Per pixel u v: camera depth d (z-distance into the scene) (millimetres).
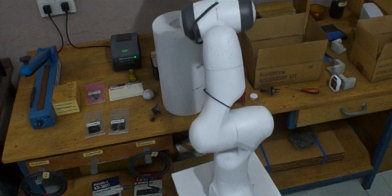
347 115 1741
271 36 1790
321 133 2253
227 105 1017
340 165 2156
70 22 1981
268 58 1582
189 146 2102
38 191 1655
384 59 1618
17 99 1713
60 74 1821
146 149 1586
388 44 1547
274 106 1600
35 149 1472
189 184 1361
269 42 1809
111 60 1917
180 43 1341
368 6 1853
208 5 1035
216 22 1024
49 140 1507
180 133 2175
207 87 1040
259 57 1568
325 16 2161
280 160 2109
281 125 2318
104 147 1547
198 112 1590
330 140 2208
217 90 1012
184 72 1430
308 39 1769
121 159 2154
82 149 1492
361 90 1655
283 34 1795
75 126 1561
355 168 2134
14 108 1666
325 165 2162
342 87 1659
